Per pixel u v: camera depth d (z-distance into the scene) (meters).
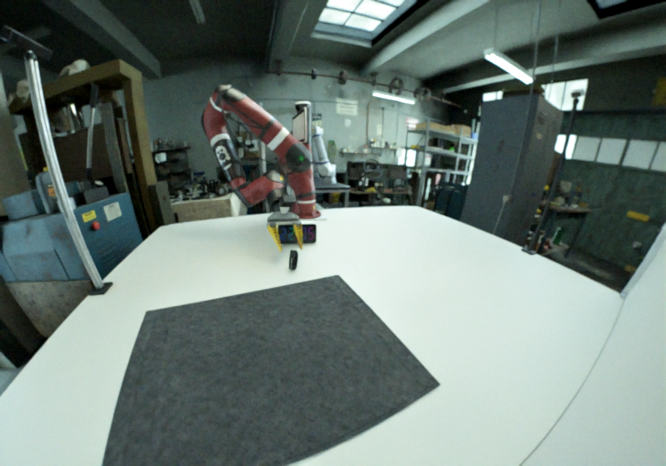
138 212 1.259
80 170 1.017
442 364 0.300
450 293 0.482
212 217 1.876
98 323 0.391
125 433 0.198
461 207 2.150
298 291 0.520
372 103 4.532
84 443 0.172
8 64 1.410
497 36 1.903
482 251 0.714
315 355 0.343
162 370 0.301
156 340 0.361
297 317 0.434
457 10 1.518
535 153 1.036
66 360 0.285
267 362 0.331
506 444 0.162
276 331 0.398
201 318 0.428
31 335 0.992
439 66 3.417
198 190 2.367
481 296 0.456
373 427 0.226
